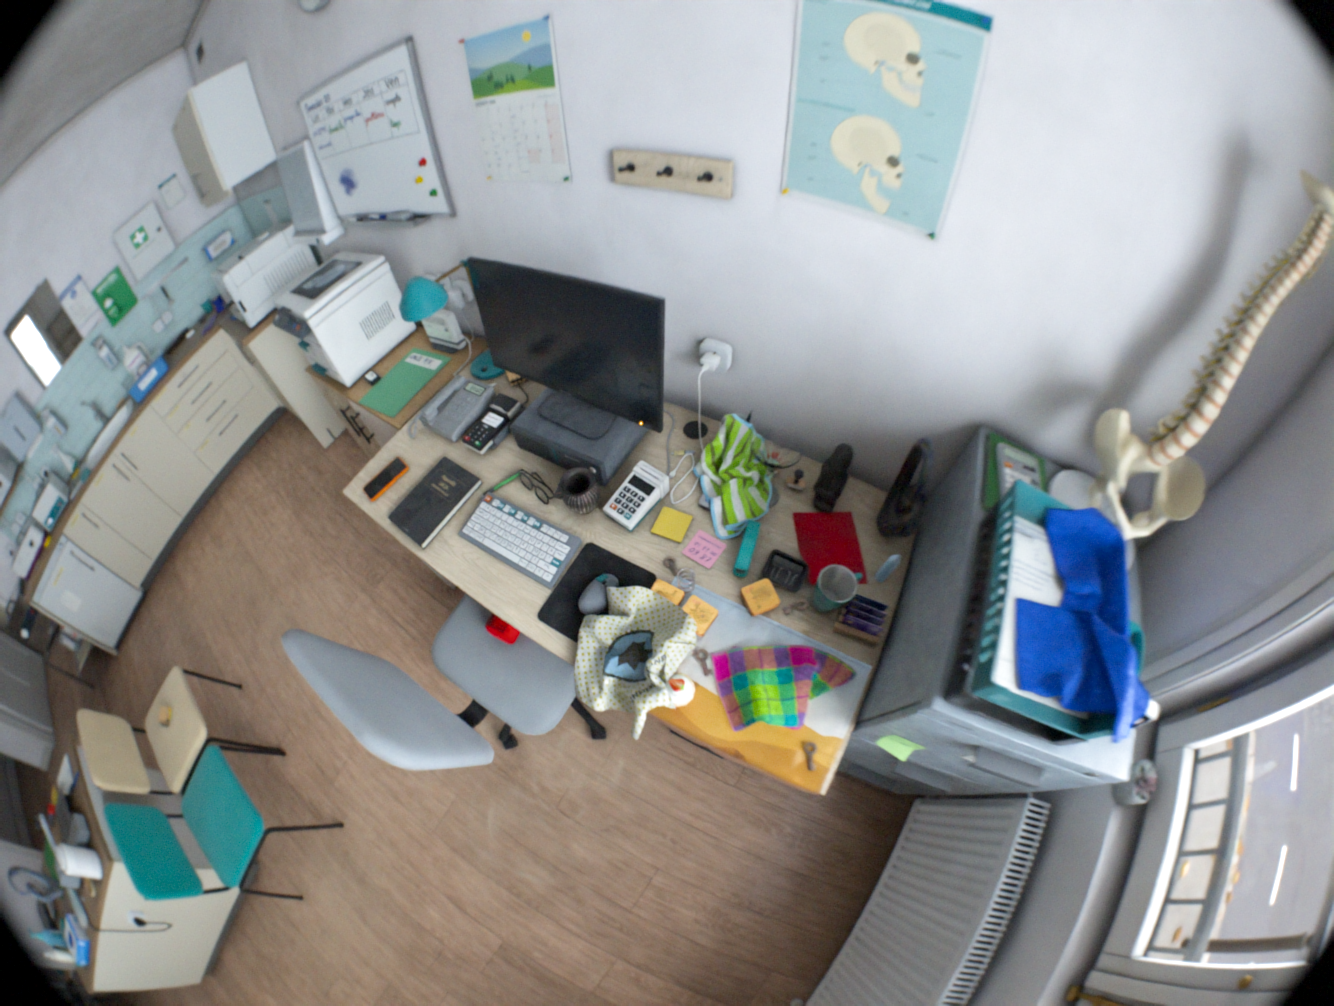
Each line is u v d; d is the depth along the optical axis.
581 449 1.085
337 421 2.255
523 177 0.914
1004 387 0.742
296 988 0.624
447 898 1.060
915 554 0.983
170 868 0.446
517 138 0.823
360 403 1.391
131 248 1.047
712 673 0.867
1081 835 0.501
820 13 0.397
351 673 0.687
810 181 0.654
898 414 0.950
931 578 0.792
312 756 1.301
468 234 1.164
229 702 1.363
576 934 1.028
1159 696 0.498
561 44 0.590
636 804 1.310
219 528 1.927
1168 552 0.624
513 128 0.801
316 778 1.250
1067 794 0.623
